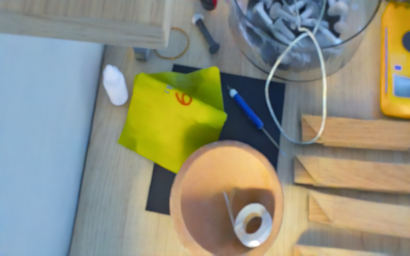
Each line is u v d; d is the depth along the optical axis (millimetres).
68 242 739
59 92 649
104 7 222
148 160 788
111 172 781
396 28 825
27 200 570
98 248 741
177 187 707
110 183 775
